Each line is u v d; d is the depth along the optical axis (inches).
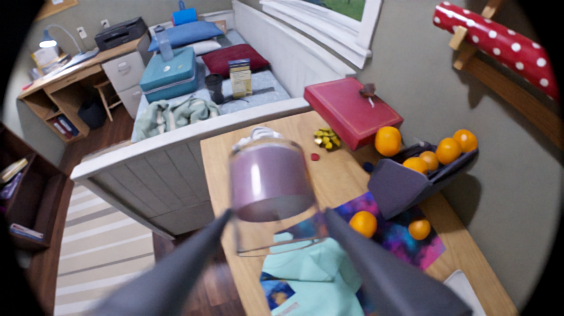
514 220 9.29
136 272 33.10
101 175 18.12
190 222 36.93
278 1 41.02
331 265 12.25
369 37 19.13
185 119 28.63
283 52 37.97
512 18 6.31
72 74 39.99
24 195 31.66
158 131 27.07
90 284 28.77
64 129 51.44
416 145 14.76
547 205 6.86
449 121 14.04
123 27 43.96
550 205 6.67
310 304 10.25
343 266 12.34
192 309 30.48
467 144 11.38
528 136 7.69
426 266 11.94
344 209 15.32
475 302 9.23
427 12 11.82
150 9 53.11
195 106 29.84
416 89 16.54
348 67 23.01
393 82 19.14
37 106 40.12
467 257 11.98
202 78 44.55
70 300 25.16
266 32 42.40
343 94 16.67
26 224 29.99
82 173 15.86
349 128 13.85
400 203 12.45
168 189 26.02
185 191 28.16
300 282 11.56
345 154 18.98
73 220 37.60
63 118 48.69
